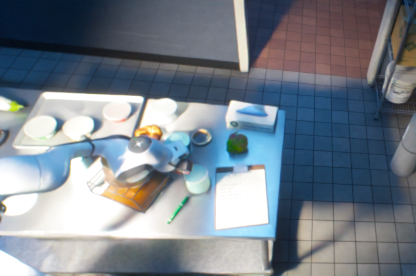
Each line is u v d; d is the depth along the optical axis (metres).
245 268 2.040
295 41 3.718
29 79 2.847
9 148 1.561
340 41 3.852
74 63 3.025
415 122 2.483
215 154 1.727
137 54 3.118
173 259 2.000
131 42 3.018
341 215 2.621
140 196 1.518
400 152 2.752
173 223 1.493
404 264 2.482
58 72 2.939
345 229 2.560
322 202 2.657
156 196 1.529
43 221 1.407
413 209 2.760
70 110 1.726
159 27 2.916
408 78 3.021
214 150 1.740
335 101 3.303
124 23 2.871
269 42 3.635
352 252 2.468
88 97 1.776
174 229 1.479
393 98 3.157
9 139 1.586
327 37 3.854
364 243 2.522
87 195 1.499
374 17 4.244
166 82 3.080
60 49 3.039
